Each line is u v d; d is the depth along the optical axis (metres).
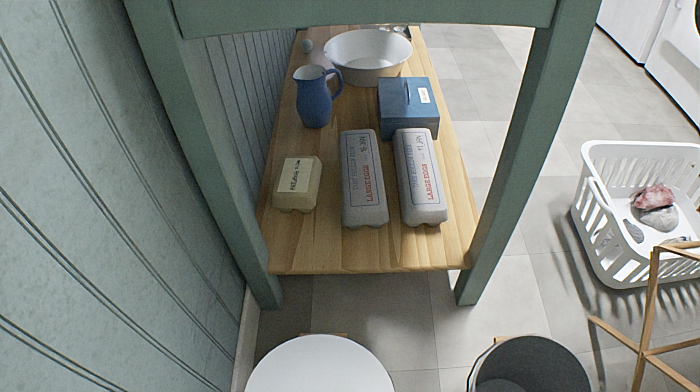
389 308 0.944
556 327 0.864
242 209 0.665
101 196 0.371
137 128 0.445
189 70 0.446
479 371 0.674
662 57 1.493
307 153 1.061
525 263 0.997
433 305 0.940
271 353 0.641
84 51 0.332
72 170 0.326
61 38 0.295
